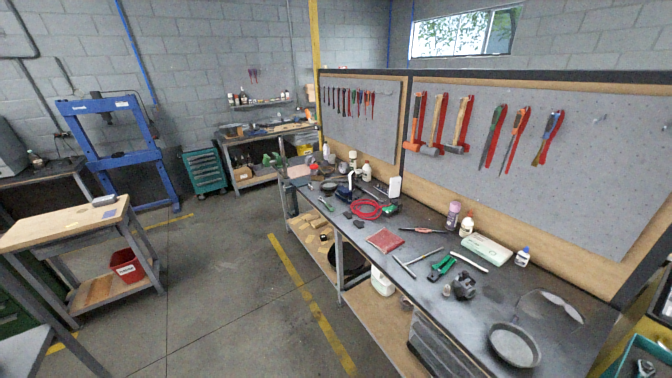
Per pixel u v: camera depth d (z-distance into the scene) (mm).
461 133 1257
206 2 3093
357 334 1762
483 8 3299
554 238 1054
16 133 2660
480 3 3282
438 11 3792
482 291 1027
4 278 713
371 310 1724
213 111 3607
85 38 2665
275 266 2384
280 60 3839
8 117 2587
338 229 1475
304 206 3351
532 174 1037
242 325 1858
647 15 2201
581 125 864
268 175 3875
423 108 1412
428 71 1342
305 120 4166
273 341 1742
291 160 2492
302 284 2177
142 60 2979
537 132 980
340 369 1567
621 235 857
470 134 1218
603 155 839
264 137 3508
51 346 1774
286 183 1931
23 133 2687
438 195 1528
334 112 2267
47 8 2453
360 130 2000
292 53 3874
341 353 1652
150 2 2828
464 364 881
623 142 791
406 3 4223
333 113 2287
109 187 3002
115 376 1583
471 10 3408
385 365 1577
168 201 3443
